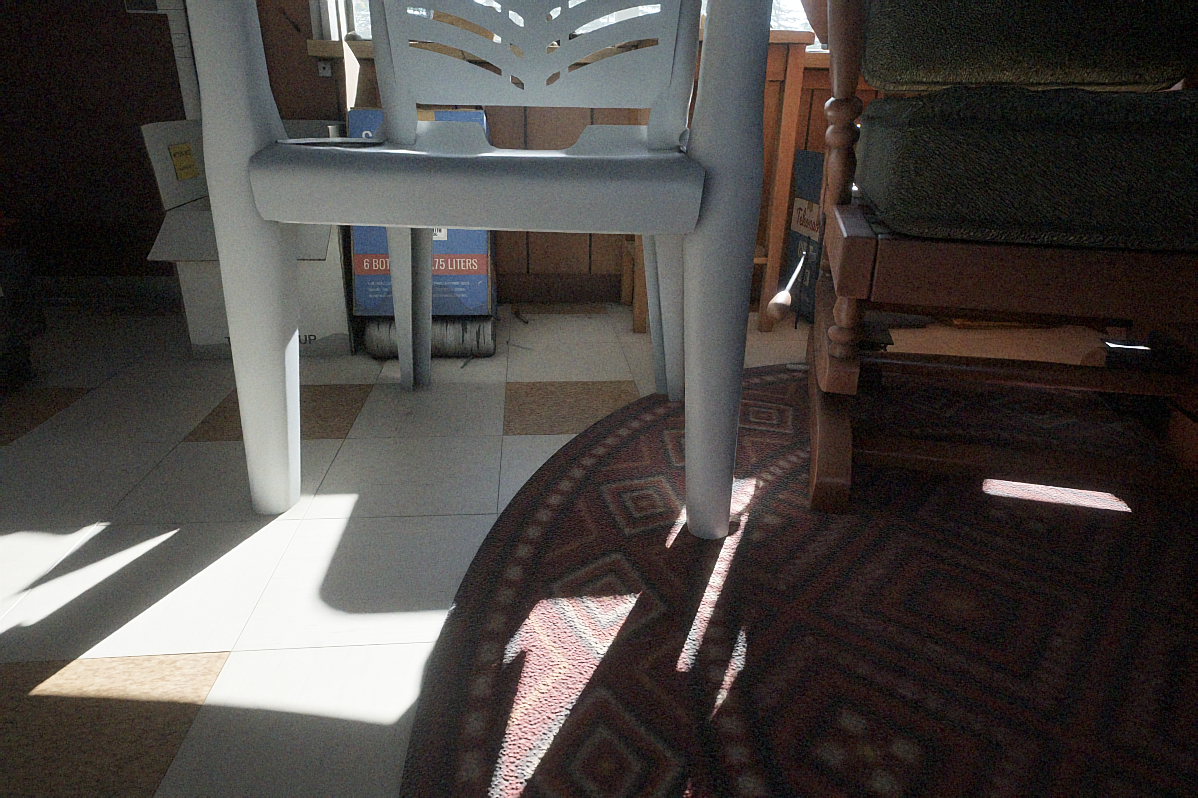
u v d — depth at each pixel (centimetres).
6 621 71.0
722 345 78.5
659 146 104.7
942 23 114.6
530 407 122.0
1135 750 58.5
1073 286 73.6
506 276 182.2
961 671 66.1
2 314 119.2
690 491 84.9
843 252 77.9
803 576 78.9
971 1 113.6
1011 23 112.4
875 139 88.4
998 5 112.7
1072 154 66.1
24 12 154.3
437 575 78.7
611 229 75.0
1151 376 90.8
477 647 67.9
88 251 172.4
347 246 144.6
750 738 58.7
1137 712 62.1
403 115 107.0
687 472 85.5
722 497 83.9
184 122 145.8
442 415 118.3
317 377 133.3
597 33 104.6
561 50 106.1
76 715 60.5
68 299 177.8
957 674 65.8
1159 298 72.2
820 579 78.5
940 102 68.3
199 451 105.0
